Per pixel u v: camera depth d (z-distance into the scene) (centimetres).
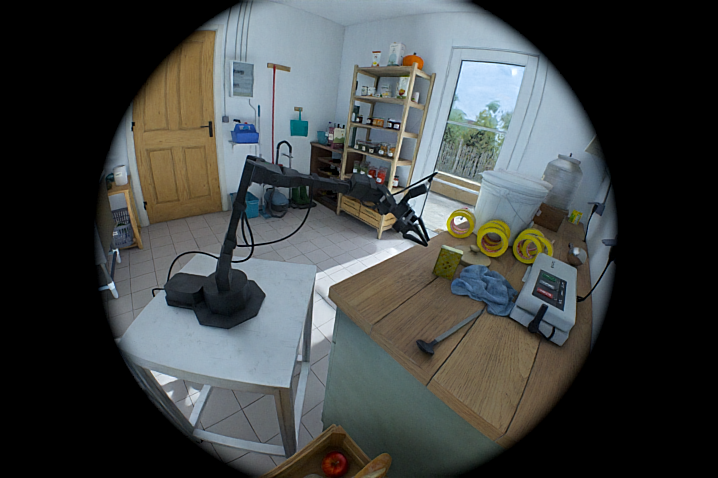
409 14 214.1
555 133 160.9
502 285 61.0
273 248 228.0
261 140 279.4
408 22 219.7
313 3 213.5
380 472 44.7
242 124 242.5
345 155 285.8
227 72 218.4
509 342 48.3
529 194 82.2
